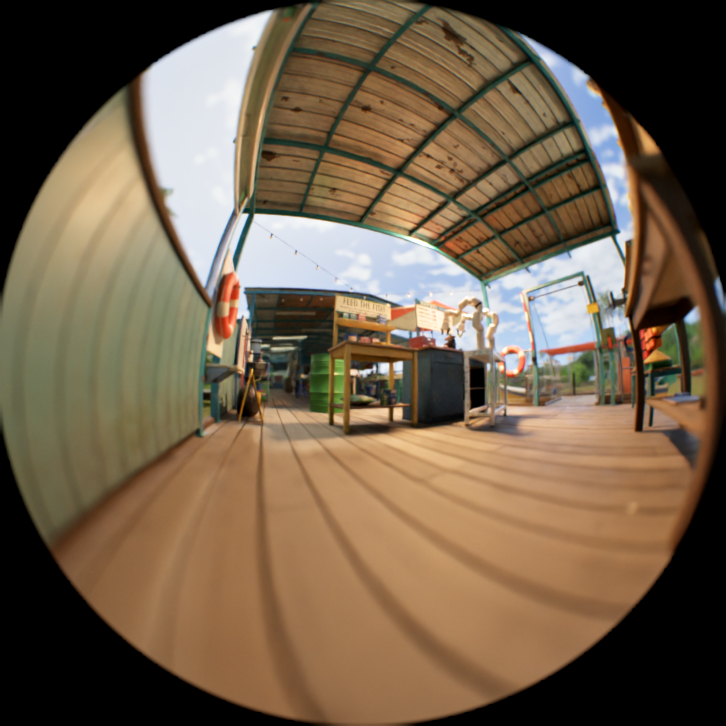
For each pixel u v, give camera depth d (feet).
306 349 46.740
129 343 1.222
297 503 1.806
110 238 0.584
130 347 1.246
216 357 5.528
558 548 0.621
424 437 4.924
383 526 1.469
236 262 5.980
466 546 1.047
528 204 5.933
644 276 0.748
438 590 0.671
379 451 3.860
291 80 1.533
